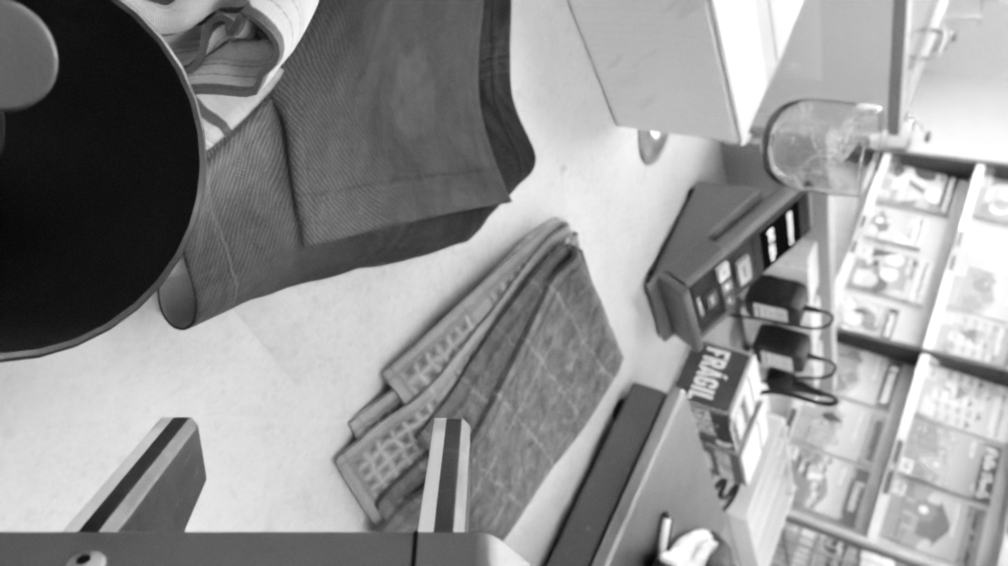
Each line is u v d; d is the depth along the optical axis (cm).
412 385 42.6
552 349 50.0
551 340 49.6
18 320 18.3
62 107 22.2
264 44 25.6
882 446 269.3
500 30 44.6
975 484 250.1
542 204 52.9
